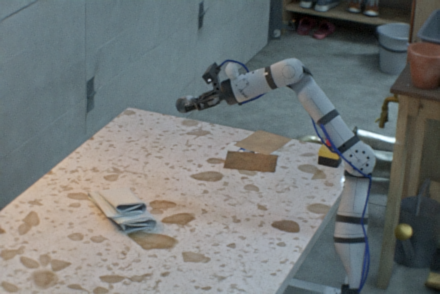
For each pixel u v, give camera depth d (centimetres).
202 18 573.5
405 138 409.0
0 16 385.9
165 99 548.1
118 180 344.4
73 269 295.2
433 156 468.6
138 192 337.6
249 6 643.0
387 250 427.6
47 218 320.3
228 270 298.2
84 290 286.0
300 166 358.7
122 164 354.9
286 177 351.0
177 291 287.5
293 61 308.8
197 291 287.9
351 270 310.6
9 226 314.9
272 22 691.3
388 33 664.3
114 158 358.7
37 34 413.8
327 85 632.8
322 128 308.4
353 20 689.1
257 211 329.5
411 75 400.1
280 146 371.7
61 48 434.3
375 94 623.4
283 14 704.2
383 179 524.8
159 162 357.3
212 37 594.2
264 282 293.2
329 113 308.8
